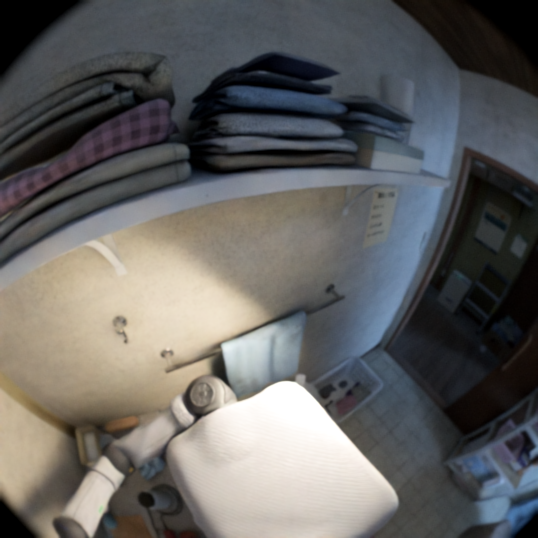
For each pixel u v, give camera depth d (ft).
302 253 2.223
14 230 0.320
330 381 5.587
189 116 0.907
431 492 2.610
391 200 2.456
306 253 2.252
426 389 5.031
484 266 5.827
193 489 0.820
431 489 2.681
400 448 3.853
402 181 0.982
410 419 4.427
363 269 3.058
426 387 5.081
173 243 1.479
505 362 2.591
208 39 0.673
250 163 0.626
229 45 0.760
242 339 2.165
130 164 0.442
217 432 1.088
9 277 0.305
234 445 1.027
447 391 4.833
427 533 1.608
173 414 1.280
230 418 1.169
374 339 5.698
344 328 3.953
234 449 1.010
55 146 0.412
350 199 2.109
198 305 1.930
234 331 2.396
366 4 0.575
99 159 0.396
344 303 3.348
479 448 2.206
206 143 0.646
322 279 2.663
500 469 1.423
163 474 1.795
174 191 0.525
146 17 0.336
